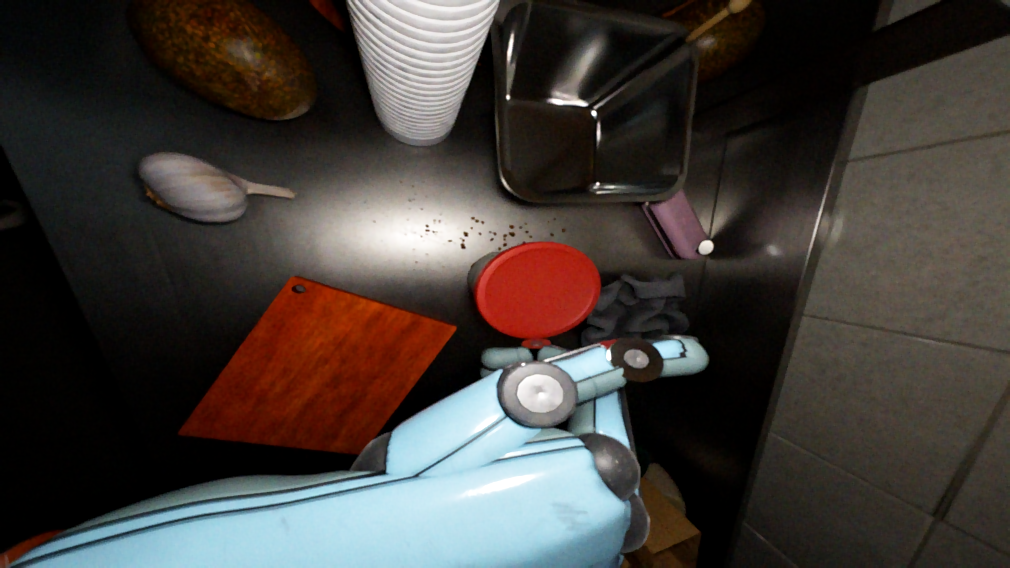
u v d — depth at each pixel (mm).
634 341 90
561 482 61
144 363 220
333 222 232
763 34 282
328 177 223
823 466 293
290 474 277
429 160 241
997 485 203
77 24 167
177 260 209
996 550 207
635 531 69
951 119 203
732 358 347
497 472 62
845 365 269
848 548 282
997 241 192
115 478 927
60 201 184
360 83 213
